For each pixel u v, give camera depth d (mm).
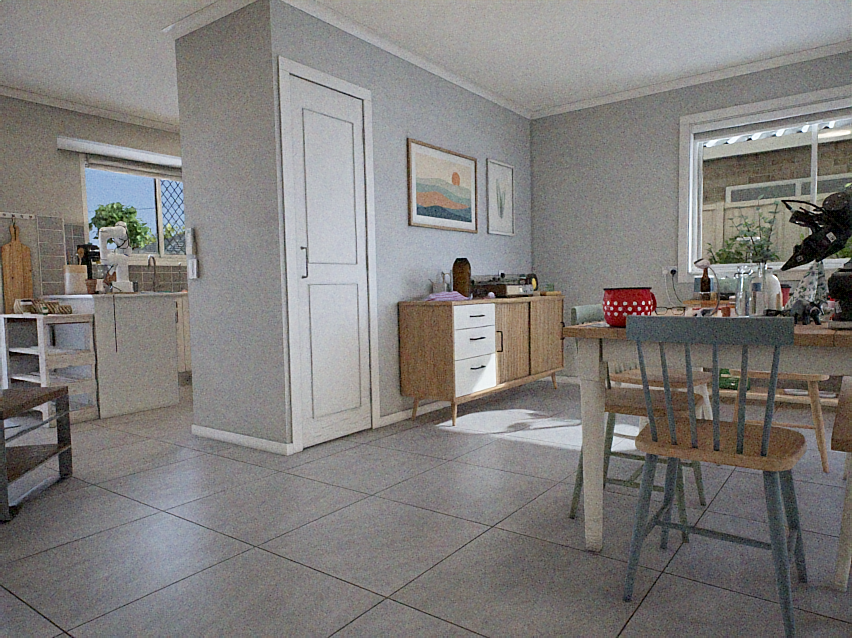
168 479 2819
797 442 1604
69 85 4462
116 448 3407
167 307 4594
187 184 3578
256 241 3223
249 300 3293
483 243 4765
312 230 3295
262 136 3136
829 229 1578
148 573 1885
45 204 4740
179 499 2544
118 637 1544
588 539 1967
